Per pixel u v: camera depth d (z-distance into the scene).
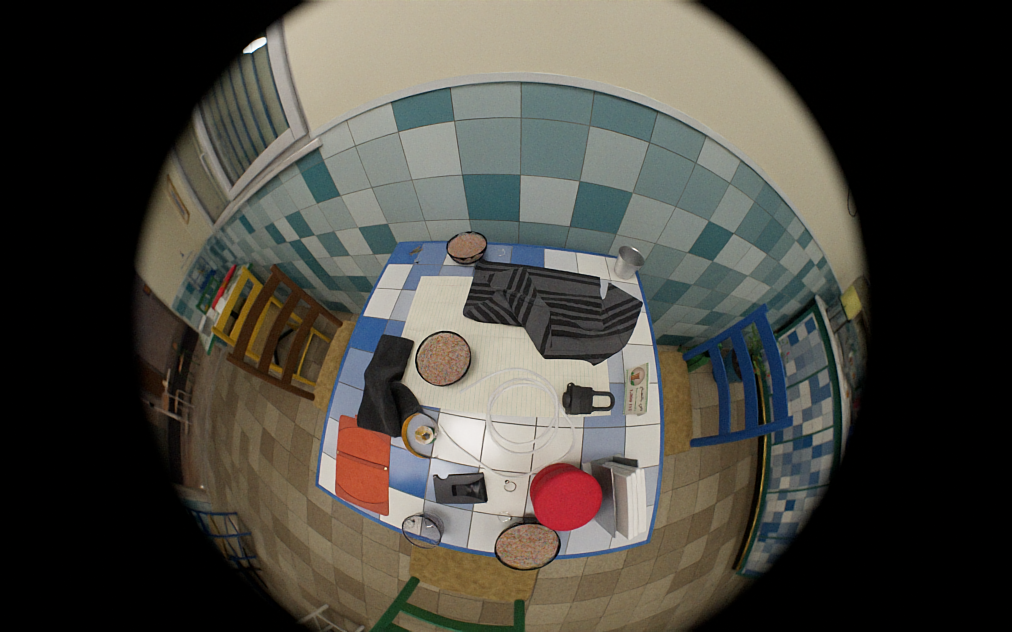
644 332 0.399
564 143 0.360
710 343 0.505
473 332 0.416
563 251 0.526
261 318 0.644
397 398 0.346
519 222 0.584
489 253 0.528
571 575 0.470
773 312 0.571
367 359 0.389
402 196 0.528
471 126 0.349
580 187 0.452
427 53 0.178
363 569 0.413
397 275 0.505
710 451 0.714
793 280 0.334
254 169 0.297
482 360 0.386
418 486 0.267
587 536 0.205
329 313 0.698
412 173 0.461
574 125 0.316
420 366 0.345
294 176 0.398
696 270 0.573
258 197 0.418
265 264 0.877
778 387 0.196
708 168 0.272
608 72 0.184
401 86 0.243
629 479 0.177
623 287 0.462
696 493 0.591
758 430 0.214
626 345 0.387
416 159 0.425
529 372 0.367
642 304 0.434
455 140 0.381
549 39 0.147
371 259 0.797
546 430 0.313
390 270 0.516
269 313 0.838
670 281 0.660
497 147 0.393
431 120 0.332
